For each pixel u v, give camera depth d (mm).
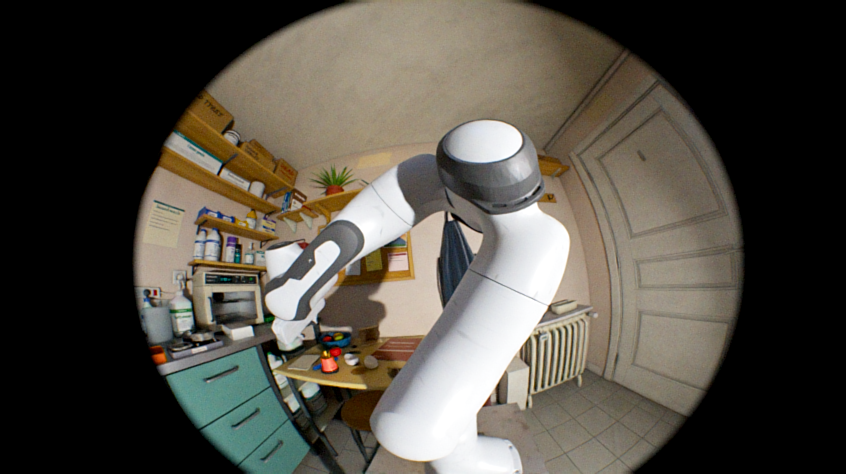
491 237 163
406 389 123
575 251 1019
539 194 119
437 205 219
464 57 357
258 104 285
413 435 80
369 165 1044
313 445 323
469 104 715
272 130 525
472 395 117
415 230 991
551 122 787
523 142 97
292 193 832
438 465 124
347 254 192
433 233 992
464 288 167
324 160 1036
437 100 677
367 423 400
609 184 658
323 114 594
